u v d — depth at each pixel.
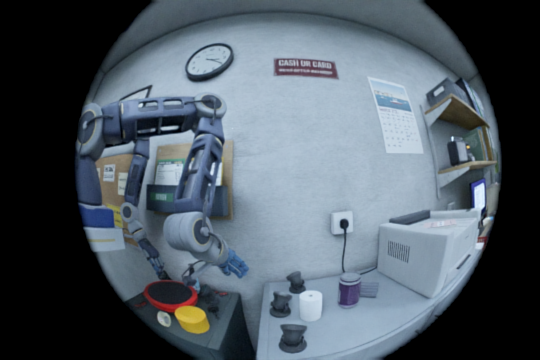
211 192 0.310
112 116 0.186
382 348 0.141
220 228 0.607
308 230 0.631
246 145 0.680
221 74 0.744
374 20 0.877
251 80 0.745
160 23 0.667
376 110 0.764
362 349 0.148
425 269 0.291
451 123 0.834
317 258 0.610
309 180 0.670
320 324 0.289
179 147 0.641
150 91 0.706
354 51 0.849
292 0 0.791
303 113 0.726
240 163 0.664
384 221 0.656
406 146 0.737
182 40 0.803
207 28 0.833
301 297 0.346
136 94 0.691
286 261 0.600
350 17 0.910
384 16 0.794
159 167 0.603
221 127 0.392
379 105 0.770
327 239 0.628
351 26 0.925
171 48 0.784
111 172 0.576
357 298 0.345
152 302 0.253
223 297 0.494
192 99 0.367
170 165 0.610
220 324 0.313
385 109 0.769
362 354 0.141
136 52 0.789
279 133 0.699
